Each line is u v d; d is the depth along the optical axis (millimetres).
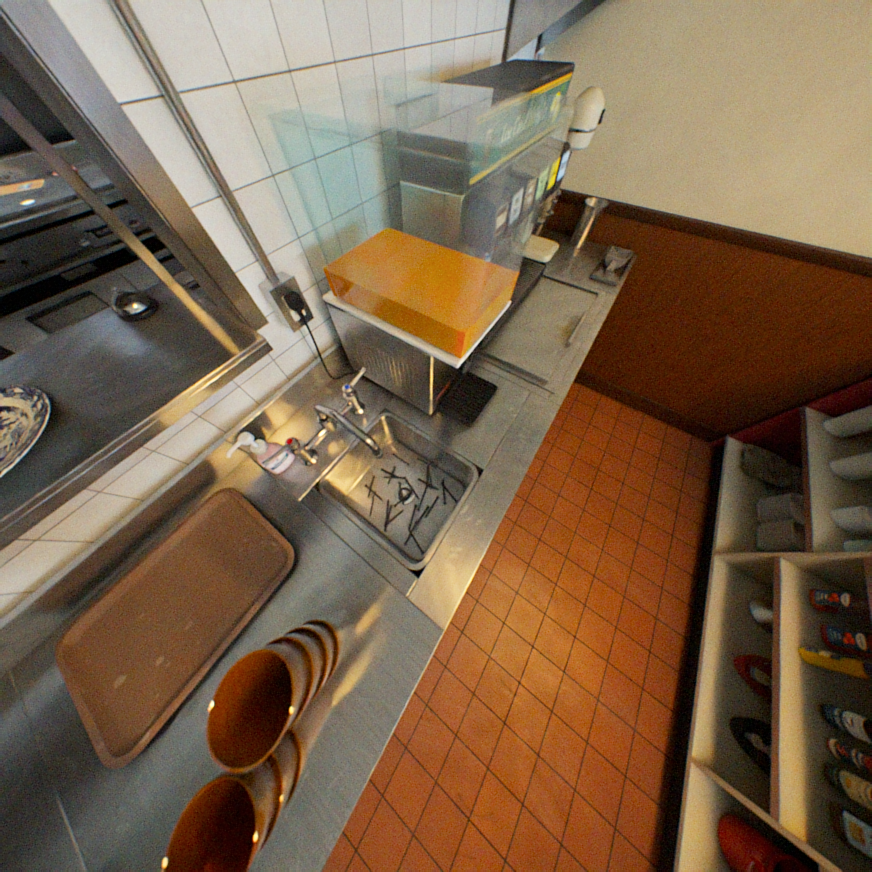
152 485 576
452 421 760
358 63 497
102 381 500
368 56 505
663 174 1004
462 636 1199
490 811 944
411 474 876
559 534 1413
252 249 507
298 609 535
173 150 366
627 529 1420
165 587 556
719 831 828
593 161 1087
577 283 1097
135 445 460
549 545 1387
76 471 411
